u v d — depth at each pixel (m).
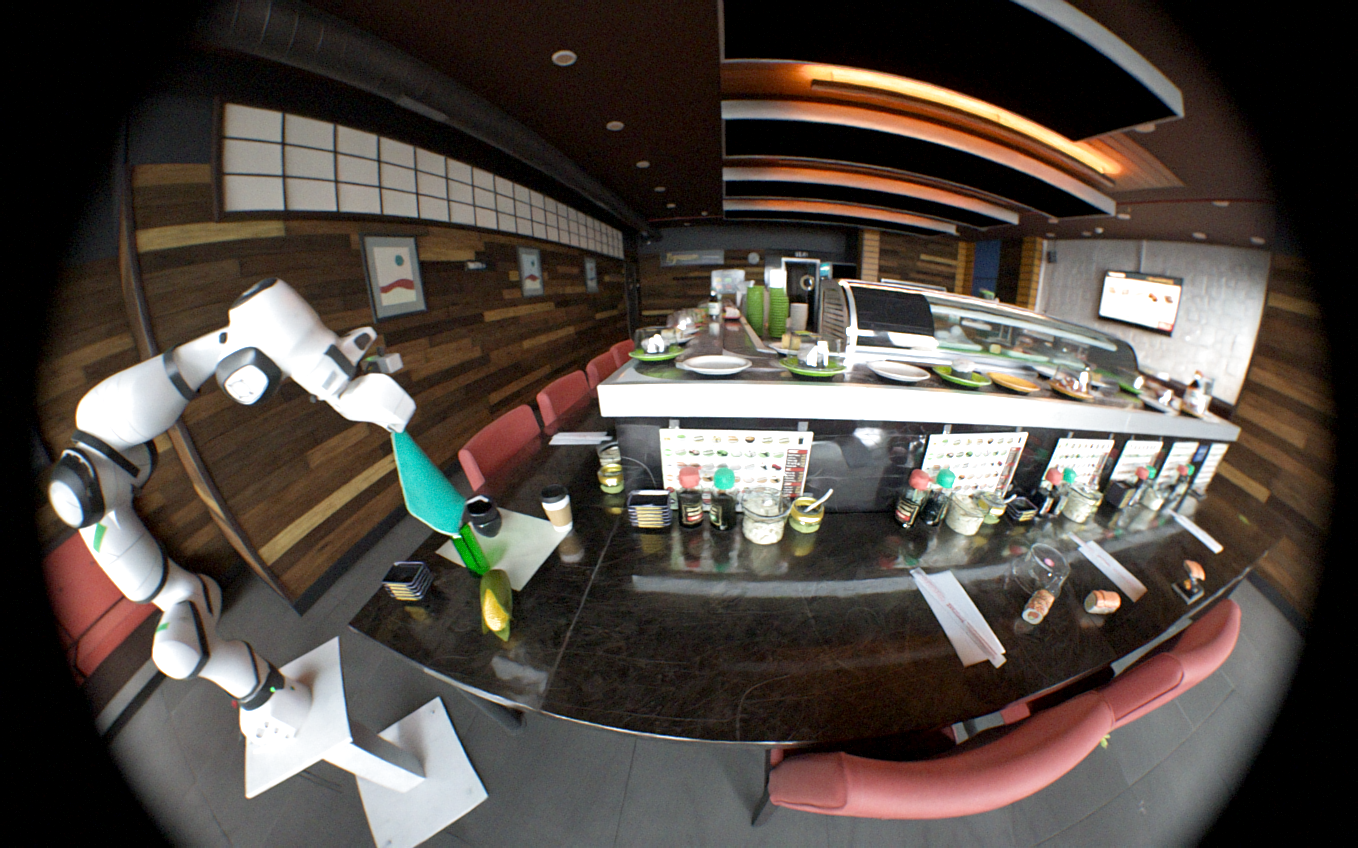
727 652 0.450
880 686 0.360
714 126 2.334
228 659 0.195
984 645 0.363
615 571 0.616
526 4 0.694
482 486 0.906
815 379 0.630
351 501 1.412
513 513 0.785
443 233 1.952
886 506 0.730
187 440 0.475
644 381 0.663
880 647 0.419
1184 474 0.422
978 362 0.875
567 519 0.715
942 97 1.245
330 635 0.924
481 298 2.560
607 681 0.407
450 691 0.865
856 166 2.700
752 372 0.716
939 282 6.121
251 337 0.183
